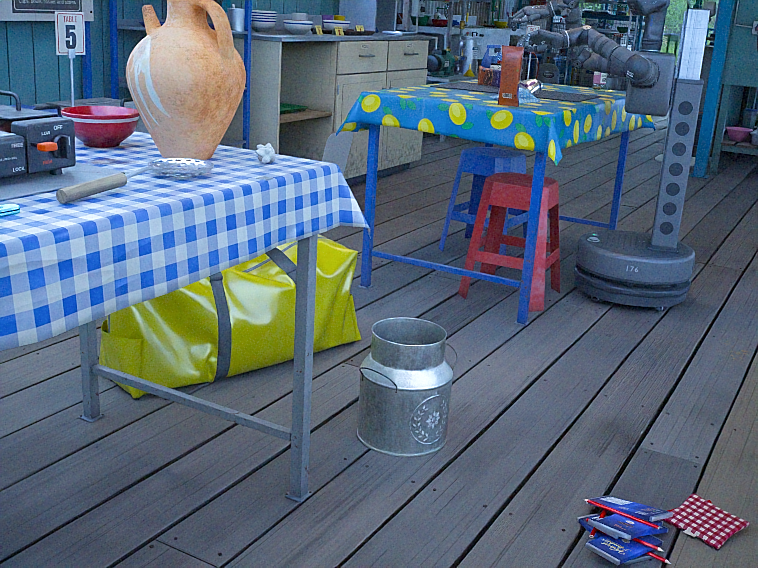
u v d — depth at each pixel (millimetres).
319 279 2626
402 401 2100
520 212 4023
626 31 10064
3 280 1092
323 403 2399
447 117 2996
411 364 2095
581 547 1820
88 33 3845
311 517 1872
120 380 2136
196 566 1685
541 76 10588
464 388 2550
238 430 2222
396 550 1778
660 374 2736
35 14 3558
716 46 5982
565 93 3526
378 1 5611
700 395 2602
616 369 2768
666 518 1925
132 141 1858
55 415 2238
